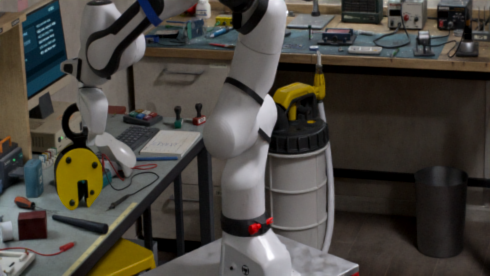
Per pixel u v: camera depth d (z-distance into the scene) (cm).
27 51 396.6
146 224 438.6
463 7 506.2
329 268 319.0
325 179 471.8
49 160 383.8
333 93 558.4
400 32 512.5
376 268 511.8
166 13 303.2
